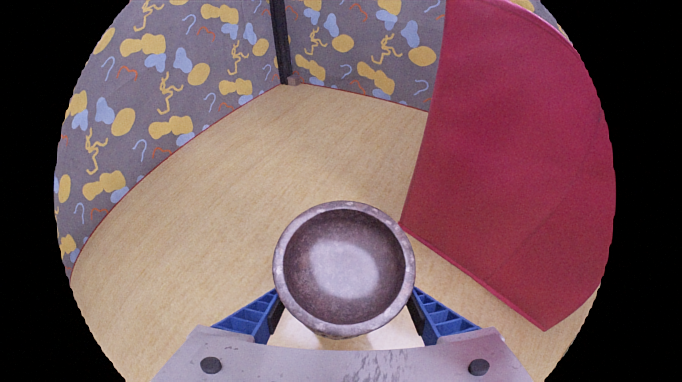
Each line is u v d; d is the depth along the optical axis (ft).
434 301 0.346
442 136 0.604
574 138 0.311
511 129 0.441
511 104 0.407
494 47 0.357
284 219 1.058
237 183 1.229
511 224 0.571
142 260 0.890
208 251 0.943
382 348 0.675
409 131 1.522
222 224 1.044
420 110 1.733
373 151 1.376
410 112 1.708
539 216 0.483
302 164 1.314
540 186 0.443
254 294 0.817
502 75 0.384
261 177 1.254
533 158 0.430
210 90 1.542
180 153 1.468
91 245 0.911
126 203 1.152
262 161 1.348
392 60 1.571
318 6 1.515
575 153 0.324
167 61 1.127
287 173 1.268
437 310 0.337
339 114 1.692
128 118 1.049
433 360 0.164
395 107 1.763
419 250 0.926
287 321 0.749
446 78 0.496
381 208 1.084
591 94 0.202
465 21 0.367
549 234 0.475
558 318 0.498
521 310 0.669
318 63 1.914
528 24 0.257
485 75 0.416
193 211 1.101
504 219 0.582
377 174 1.241
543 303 0.557
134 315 0.692
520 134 0.428
